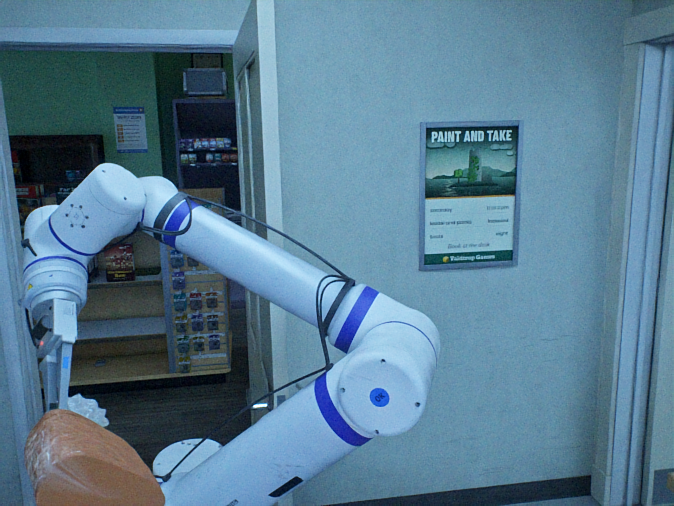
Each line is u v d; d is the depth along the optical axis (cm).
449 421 266.9
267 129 139.9
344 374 85.8
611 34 244.5
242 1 219.1
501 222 251.7
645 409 269.4
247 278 106.4
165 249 394.1
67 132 575.2
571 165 252.8
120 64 544.5
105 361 431.7
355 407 86.1
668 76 239.1
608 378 268.4
